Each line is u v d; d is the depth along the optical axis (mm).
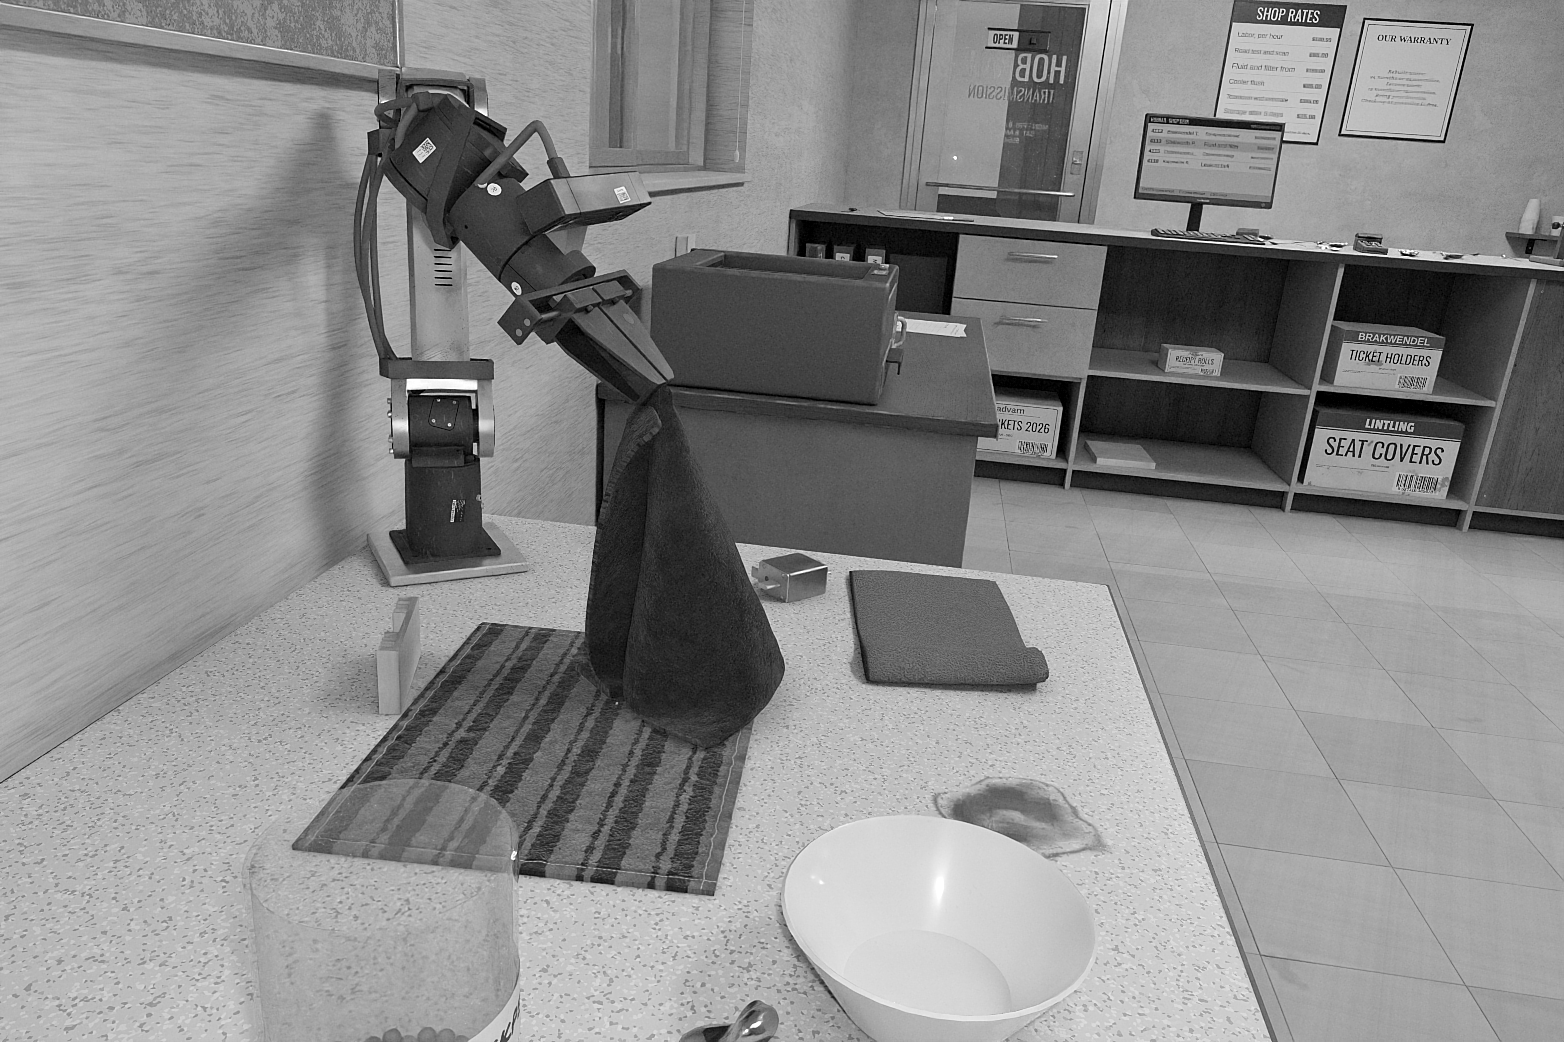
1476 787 2311
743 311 1870
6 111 672
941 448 1873
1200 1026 569
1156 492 4235
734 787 742
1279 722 2526
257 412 957
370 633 933
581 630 968
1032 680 909
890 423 1862
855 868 611
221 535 926
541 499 1707
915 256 4185
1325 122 5625
